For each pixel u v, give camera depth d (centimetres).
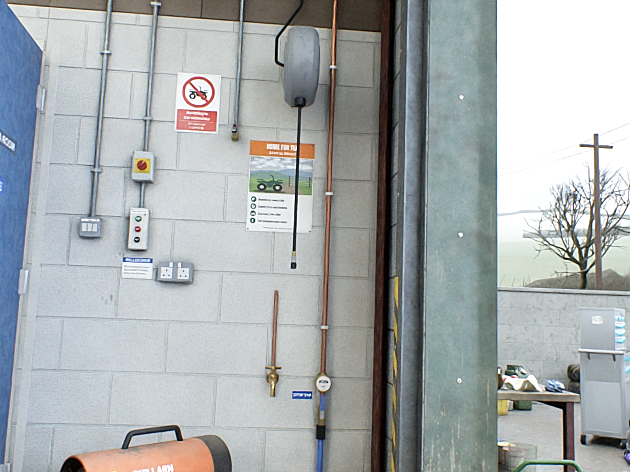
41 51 277.7
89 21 286.3
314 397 275.1
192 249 277.9
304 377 276.0
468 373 212.1
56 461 262.1
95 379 267.6
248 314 276.7
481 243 218.0
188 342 273.0
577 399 296.4
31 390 264.6
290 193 284.8
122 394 267.8
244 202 282.6
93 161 278.5
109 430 265.6
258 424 271.5
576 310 826.2
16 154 253.7
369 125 292.4
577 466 269.9
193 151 283.3
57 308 269.6
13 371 265.1
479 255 217.4
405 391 216.0
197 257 277.7
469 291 215.6
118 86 283.6
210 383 271.7
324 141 289.4
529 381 298.7
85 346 268.8
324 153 288.7
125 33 286.9
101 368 268.3
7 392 257.2
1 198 240.3
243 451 269.6
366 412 276.3
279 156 286.4
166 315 273.4
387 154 283.2
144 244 271.0
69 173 277.0
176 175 281.2
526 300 821.5
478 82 225.1
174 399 269.5
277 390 273.9
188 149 283.2
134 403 267.8
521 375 678.0
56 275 271.2
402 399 215.6
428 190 218.6
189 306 274.8
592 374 501.2
